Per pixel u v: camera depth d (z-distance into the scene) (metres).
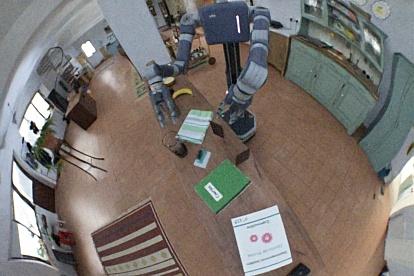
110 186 1.890
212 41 0.713
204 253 1.224
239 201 0.562
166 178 1.761
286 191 1.360
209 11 0.534
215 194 0.593
